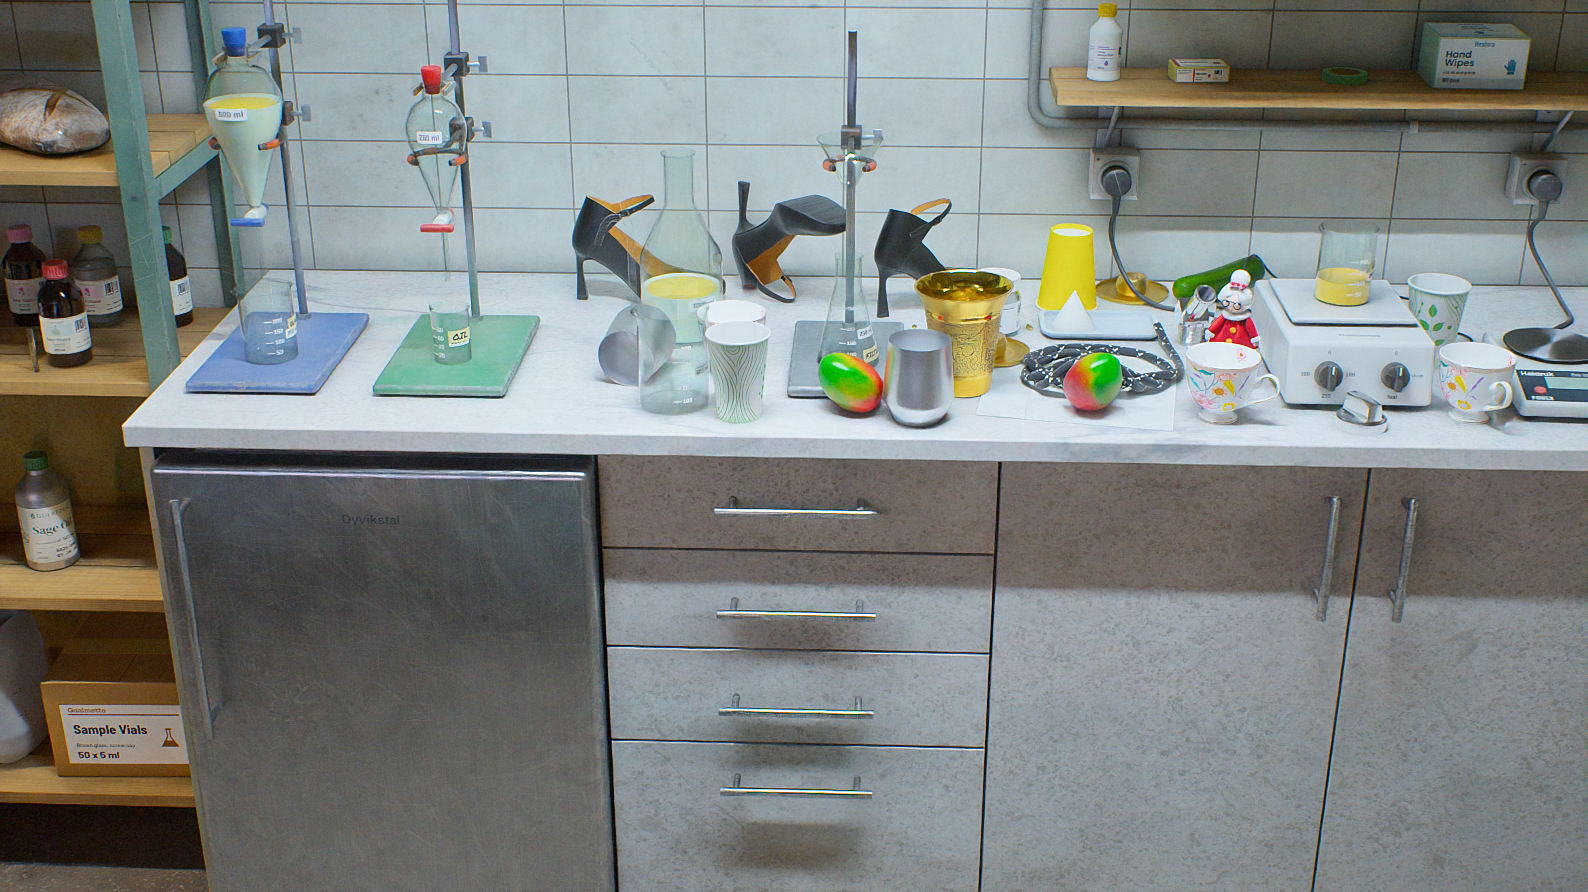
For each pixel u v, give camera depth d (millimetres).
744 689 2429
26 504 2728
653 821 2520
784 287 2736
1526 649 2356
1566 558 2302
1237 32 2611
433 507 2296
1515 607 2332
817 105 2679
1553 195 2604
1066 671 2398
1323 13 2595
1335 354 2283
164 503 2310
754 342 2220
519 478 2276
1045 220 2734
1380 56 2616
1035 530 2318
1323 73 2550
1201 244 2738
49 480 2739
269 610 2366
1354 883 2512
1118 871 2521
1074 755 2449
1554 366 2324
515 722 2418
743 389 2248
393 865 2519
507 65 2675
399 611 2358
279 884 2540
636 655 2416
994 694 2416
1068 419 2280
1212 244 2738
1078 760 2452
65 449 2955
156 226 2474
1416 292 2405
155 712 2828
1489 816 2460
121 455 2955
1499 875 2497
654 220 2760
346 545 2323
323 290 2725
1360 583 2328
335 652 2387
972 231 2745
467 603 2349
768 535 2336
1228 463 2226
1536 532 2289
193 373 2425
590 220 2617
